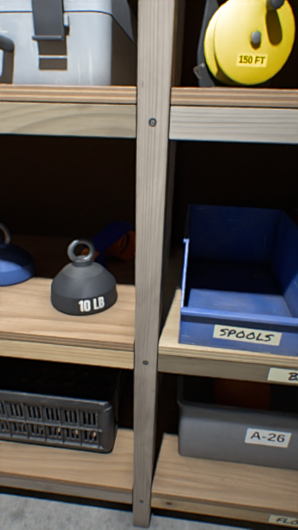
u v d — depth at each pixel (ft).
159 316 1.655
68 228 3.116
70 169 2.875
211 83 1.487
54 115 1.283
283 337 1.609
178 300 2.123
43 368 3.279
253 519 2.236
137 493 2.252
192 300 2.102
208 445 2.380
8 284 2.221
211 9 1.367
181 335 1.693
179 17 2.088
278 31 1.297
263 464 2.400
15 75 1.463
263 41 1.305
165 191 1.371
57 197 2.998
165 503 2.274
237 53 1.311
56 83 1.456
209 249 2.641
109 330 1.808
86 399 2.252
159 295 1.570
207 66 1.456
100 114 1.262
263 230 2.512
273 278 2.425
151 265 1.504
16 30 1.381
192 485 2.276
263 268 2.583
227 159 2.692
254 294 2.196
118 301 2.091
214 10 1.370
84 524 2.435
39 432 2.463
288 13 1.276
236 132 1.235
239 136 1.239
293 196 2.756
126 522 2.454
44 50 1.402
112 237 2.503
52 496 2.607
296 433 2.226
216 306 2.043
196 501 2.219
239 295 2.178
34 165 2.897
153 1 1.090
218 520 2.483
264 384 2.612
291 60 2.358
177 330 1.824
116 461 2.419
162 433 2.642
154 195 1.365
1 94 1.270
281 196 2.767
